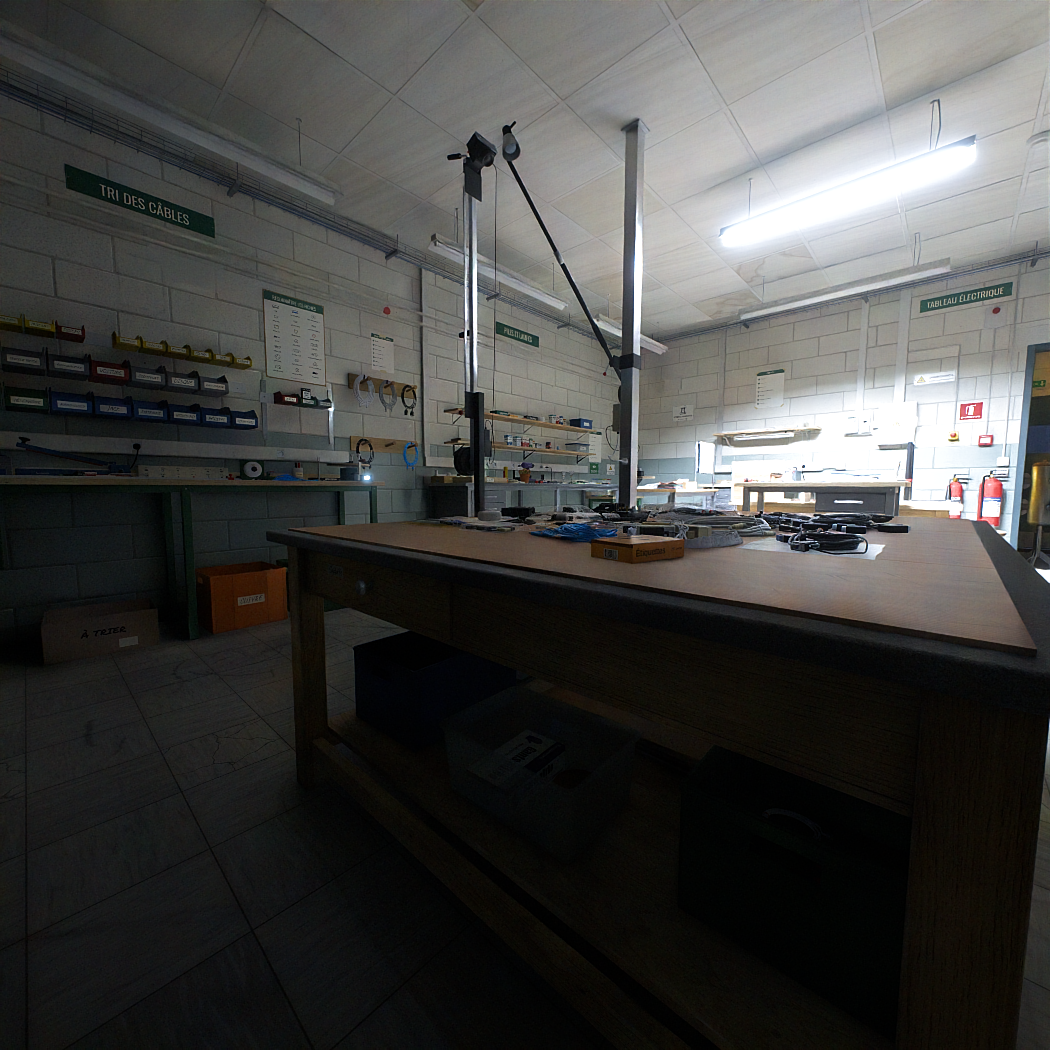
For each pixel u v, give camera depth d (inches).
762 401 216.36
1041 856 42.64
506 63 87.69
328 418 143.33
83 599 105.32
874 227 142.62
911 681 13.80
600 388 251.27
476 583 27.08
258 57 86.56
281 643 100.15
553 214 136.16
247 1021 29.36
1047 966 32.83
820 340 199.45
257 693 75.91
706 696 20.54
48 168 97.38
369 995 30.87
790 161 113.88
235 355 124.38
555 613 26.23
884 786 16.35
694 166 115.69
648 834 36.58
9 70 89.25
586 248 155.49
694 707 20.95
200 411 112.33
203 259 117.90
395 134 105.41
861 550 33.33
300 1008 30.10
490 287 186.06
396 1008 30.11
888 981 22.82
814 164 114.90
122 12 78.38
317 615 51.14
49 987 31.33
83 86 78.22
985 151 110.32
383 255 154.02
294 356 135.11
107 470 101.73
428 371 167.96
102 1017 29.56
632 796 41.08
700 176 119.40
